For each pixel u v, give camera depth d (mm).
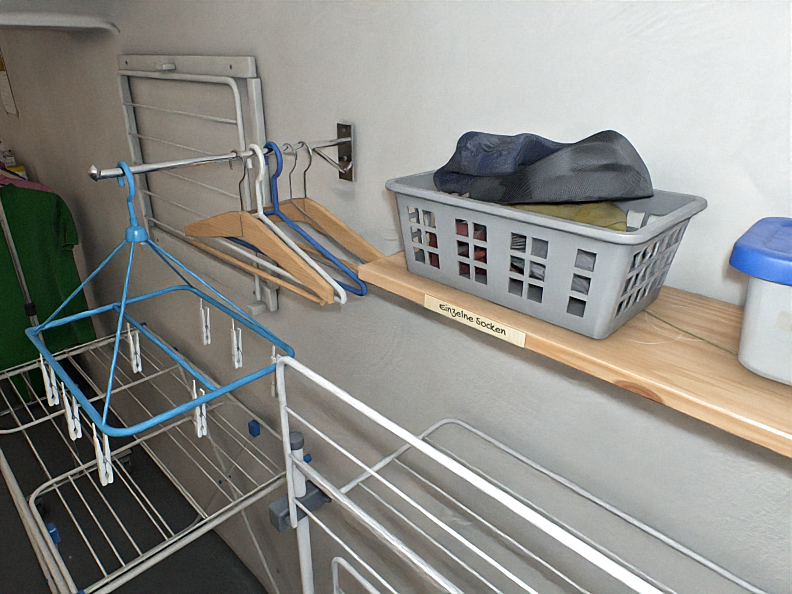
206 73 1177
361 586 1418
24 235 2002
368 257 840
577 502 815
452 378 929
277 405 1457
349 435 1234
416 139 831
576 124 646
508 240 522
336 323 1137
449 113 772
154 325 2017
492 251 542
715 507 660
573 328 509
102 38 1579
